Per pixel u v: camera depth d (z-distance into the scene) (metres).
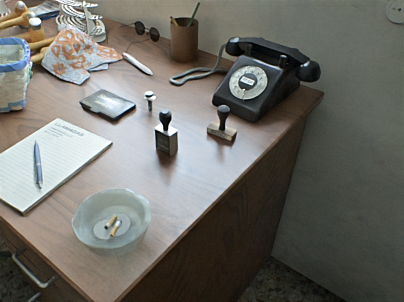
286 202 1.191
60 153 0.679
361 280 1.157
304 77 0.766
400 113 0.813
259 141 0.731
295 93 0.882
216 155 0.695
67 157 0.670
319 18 0.819
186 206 0.593
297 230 1.227
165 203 0.597
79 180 0.635
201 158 0.687
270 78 0.781
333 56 0.844
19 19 1.043
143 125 0.767
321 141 0.984
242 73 0.810
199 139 0.733
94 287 0.479
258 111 0.760
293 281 1.309
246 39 0.846
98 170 0.656
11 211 0.578
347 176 0.989
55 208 0.584
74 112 0.801
